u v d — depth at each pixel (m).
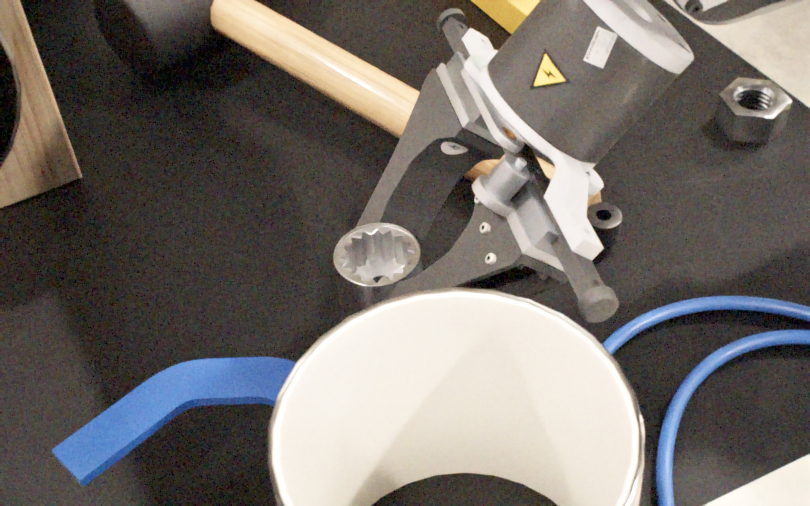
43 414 0.465
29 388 0.475
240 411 0.459
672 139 0.559
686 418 0.442
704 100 0.579
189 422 0.457
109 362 0.482
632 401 0.327
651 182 0.538
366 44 0.634
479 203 0.417
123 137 0.590
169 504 0.430
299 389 0.344
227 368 0.408
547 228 0.388
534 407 0.388
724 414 0.442
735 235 0.510
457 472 0.431
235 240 0.530
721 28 1.982
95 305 0.506
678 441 0.434
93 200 0.557
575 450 0.385
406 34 0.638
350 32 0.643
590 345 0.343
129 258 0.526
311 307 0.497
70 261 0.527
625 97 0.393
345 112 0.592
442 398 0.398
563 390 0.370
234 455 0.444
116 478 0.440
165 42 0.595
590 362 0.346
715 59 0.602
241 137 0.583
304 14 0.660
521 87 0.399
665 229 0.515
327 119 0.589
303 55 0.575
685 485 0.421
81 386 0.474
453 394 0.397
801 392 0.447
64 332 0.496
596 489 0.382
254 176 0.561
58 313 0.505
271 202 0.547
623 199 0.531
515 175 0.395
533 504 0.419
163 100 0.610
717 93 0.582
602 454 0.365
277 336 0.486
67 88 0.624
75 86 0.625
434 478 0.430
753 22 1.988
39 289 0.516
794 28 1.967
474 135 0.446
